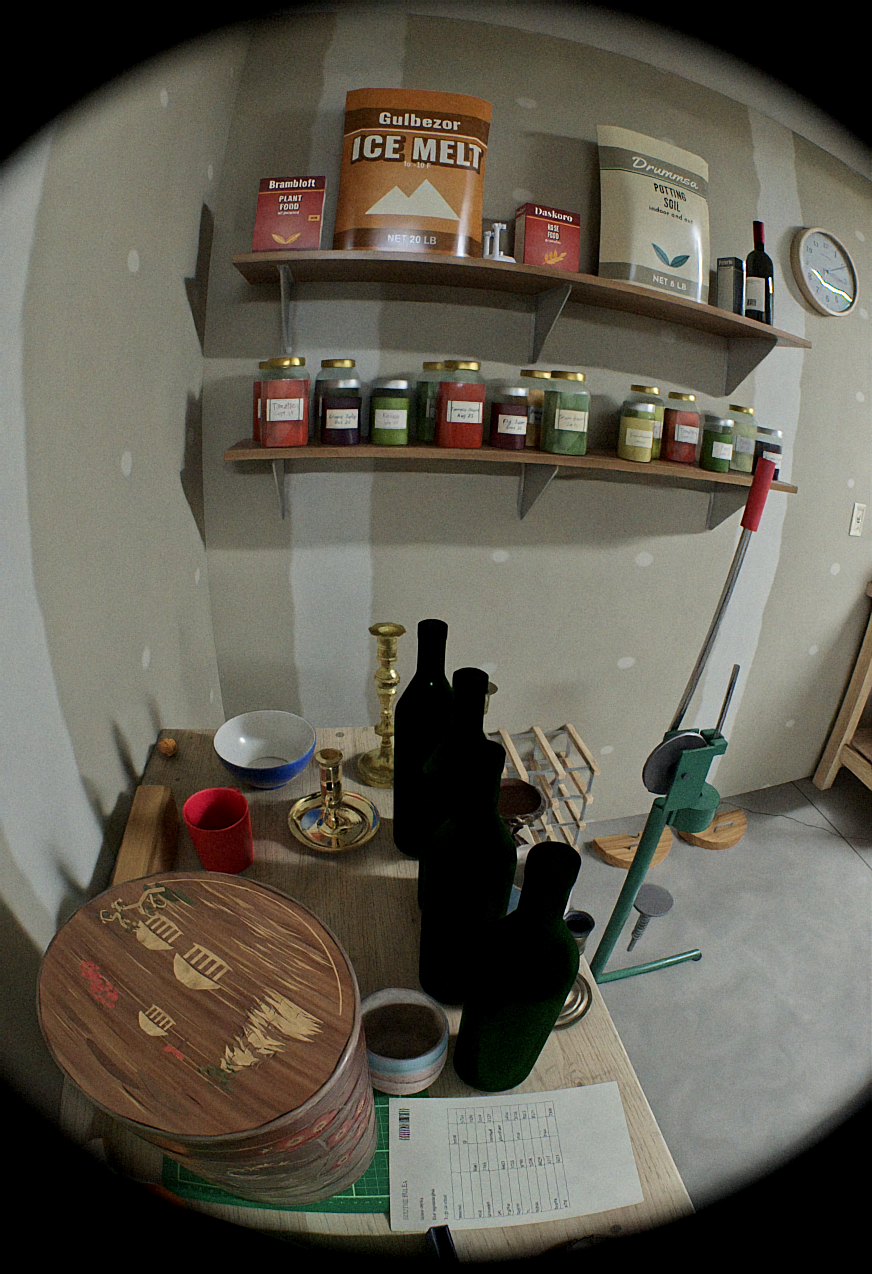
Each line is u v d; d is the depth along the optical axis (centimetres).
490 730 163.0
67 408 50.3
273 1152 18.0
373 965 52.7
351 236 95.2
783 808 188.1
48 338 42.4
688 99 96.2
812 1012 103.1
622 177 96.9
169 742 81.2
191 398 105.7
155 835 58.9
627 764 178.6
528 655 155.5
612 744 173.8
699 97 95.8
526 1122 35.5
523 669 157.0
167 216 68.4
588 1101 37.2
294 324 112.7
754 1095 83.8
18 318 35.4
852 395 141.0
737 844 172.2
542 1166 30.7
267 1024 22.0
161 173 59.5
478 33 83.5
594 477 139.0
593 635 156.8
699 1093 88.5
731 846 170.6
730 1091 86.9
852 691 182.2
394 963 53.2
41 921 38.8
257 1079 18.9
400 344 118.8
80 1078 15.9
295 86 85.3
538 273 94.4
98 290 51.5
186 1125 15.6
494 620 149.7
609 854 166.7
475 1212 26.3
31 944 35.6
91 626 61.6
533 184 106.3
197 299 98.5
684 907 148.1
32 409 42.3
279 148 93.1
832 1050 89.1
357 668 148.2
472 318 118.9
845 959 117.2
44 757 46.6
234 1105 17.3
